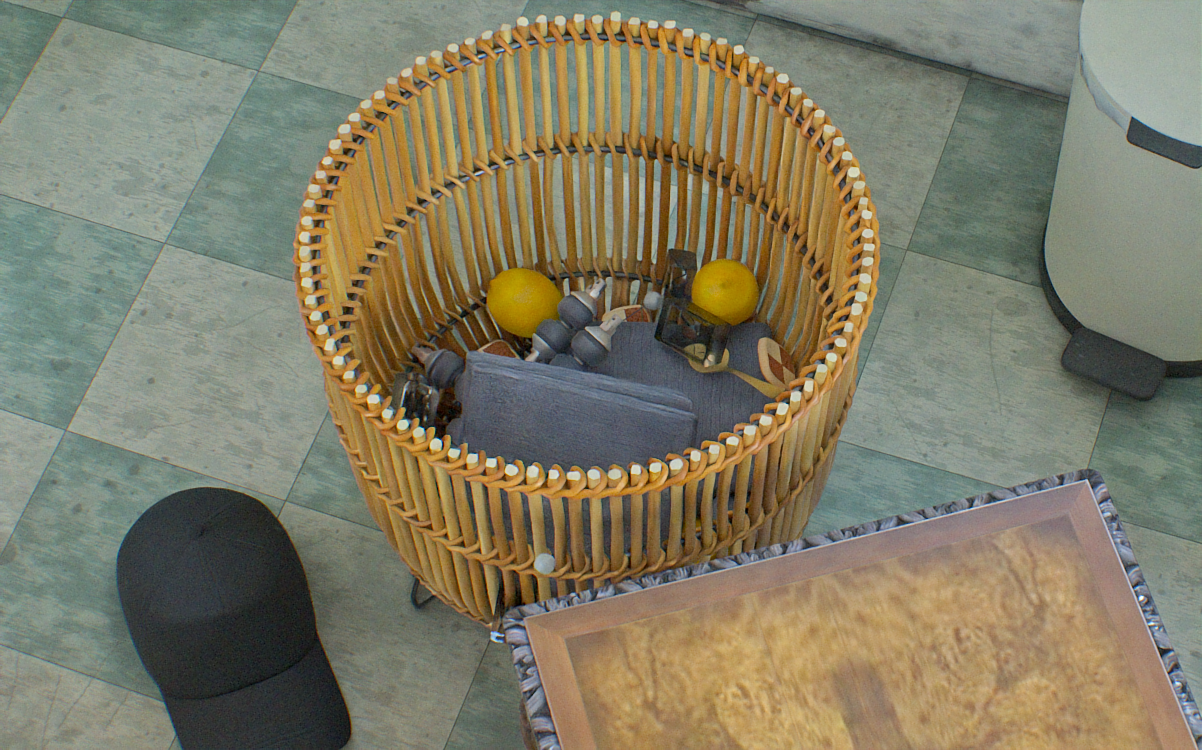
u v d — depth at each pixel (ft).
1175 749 6.685
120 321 9.015
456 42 9.719
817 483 7.953
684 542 7.603
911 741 6.672
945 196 9.431
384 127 7.866
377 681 8.334
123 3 9.767
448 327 8.579
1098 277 8.822
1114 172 8.416
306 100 9.552
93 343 8.963
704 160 8.299
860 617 6.856
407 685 8.332
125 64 9.613
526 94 8.139
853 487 8.785
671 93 8.131
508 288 8.461
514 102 8.144
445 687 8.334
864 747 6.658
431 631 8.438
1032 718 6.719
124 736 8.186
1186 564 8.675
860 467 8.827
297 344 8.995
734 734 6.664
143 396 8.858
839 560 6.943
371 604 8.480
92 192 9.300
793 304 8.457
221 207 9.286
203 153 9.409
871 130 9.574
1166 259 8.578
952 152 9.536
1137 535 8.727
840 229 7.870
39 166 9.352
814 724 6.688
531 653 6.772
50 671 8.293
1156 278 8.665
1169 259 8.574
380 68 9.643
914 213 9.386
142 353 8.950
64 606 8.420
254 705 8.088
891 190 9.436
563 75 8.111
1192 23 8.227
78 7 9.750
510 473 7.119
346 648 8.391
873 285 7.514
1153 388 8.862
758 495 7.539
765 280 8.540
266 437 8.794
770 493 7.580
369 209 8.010
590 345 8.282
